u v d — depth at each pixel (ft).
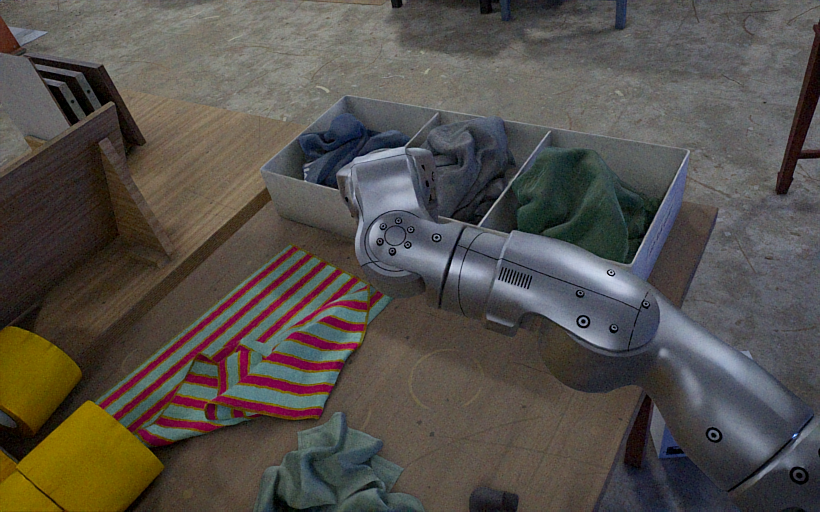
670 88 8.661
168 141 4.775
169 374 3.011
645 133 8.006
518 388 2.600
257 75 11.496
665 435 4.638
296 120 9.965
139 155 4.697
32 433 2.784
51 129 4.467
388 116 3.936
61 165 3.067
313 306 3.170
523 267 1.220
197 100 11.185
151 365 3.077
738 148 7.448
